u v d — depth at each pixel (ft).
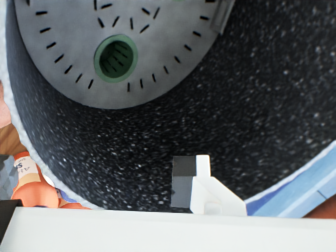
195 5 1.414
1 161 0.606
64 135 1.221
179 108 1.503
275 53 1.279
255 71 1.333
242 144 1.267
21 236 0.437
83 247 0.413
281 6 1.255
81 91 1.507
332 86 1.117
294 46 1.223
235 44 1.422
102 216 0.444
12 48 0.978
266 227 0.399
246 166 1.216
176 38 1.468
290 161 1.145
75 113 1.441
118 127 1.483
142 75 1.523
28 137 0.877
